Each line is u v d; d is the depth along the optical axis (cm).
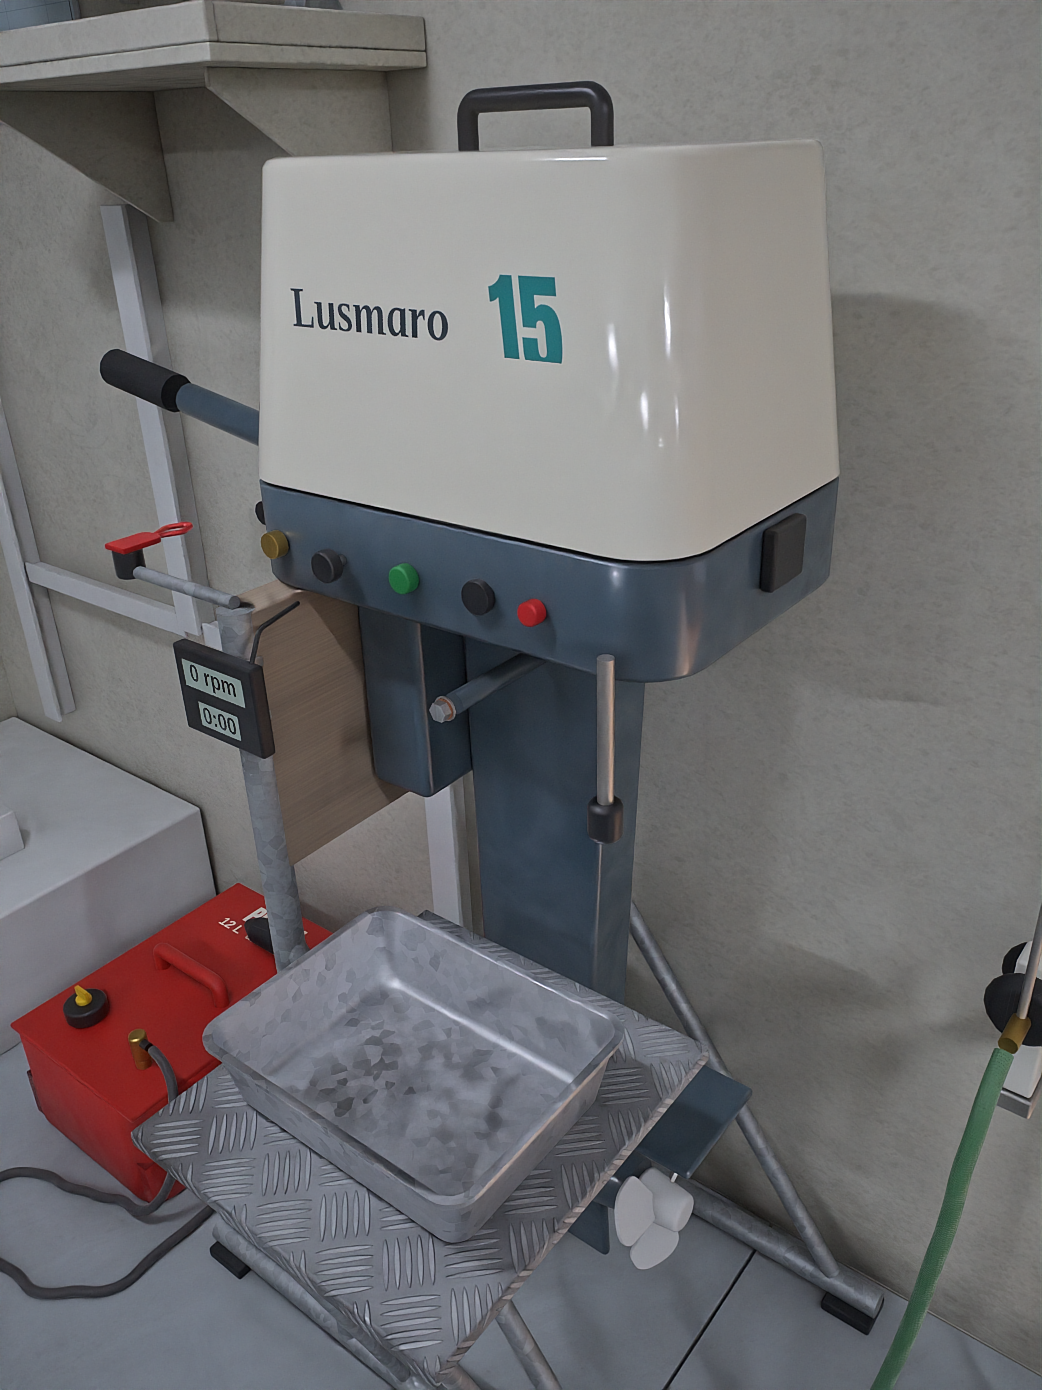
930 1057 119.4
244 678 86.4
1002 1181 119.7
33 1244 146.3
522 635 78.2
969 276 88.0
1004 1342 128.2
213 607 172.1
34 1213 150.6
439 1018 96.2
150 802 198.7
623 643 73.1
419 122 114.6
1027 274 85.4
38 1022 158.6
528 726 97.5
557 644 76.5
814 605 107.5
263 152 129.7
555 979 100.3
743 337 70.6
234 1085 90.3
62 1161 158.2
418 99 113.7
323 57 101.4
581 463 70.1
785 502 79.0
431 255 72.9
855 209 91.4
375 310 77.2
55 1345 133.8
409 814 160.9
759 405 73.7
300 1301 133.6
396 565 83.6
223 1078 91.0
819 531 85.2
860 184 90.4
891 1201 130.8
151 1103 144.4
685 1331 132.7
